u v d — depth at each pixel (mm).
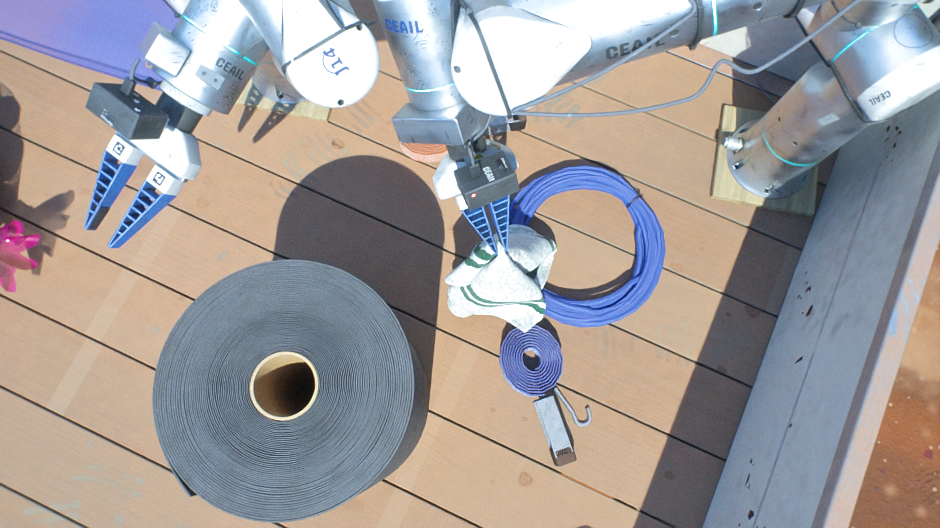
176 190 835
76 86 1353
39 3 1333
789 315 1197
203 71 776
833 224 1186
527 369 1192
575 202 1301
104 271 1269
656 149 1325
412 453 1196
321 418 822
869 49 907
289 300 855
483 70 635
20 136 1343
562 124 1337
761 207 1294
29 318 1249
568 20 614
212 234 1286
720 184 1290
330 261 1274
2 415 1211
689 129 1337
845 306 1009
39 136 1329
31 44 1348
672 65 1365
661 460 1194
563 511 1175
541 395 1187
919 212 915
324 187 1307
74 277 1267
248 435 818
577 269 1271
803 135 1090
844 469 826
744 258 1276
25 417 1210
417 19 727
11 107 1343
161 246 1280
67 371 1228
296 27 685
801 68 1309
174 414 824
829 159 1321
